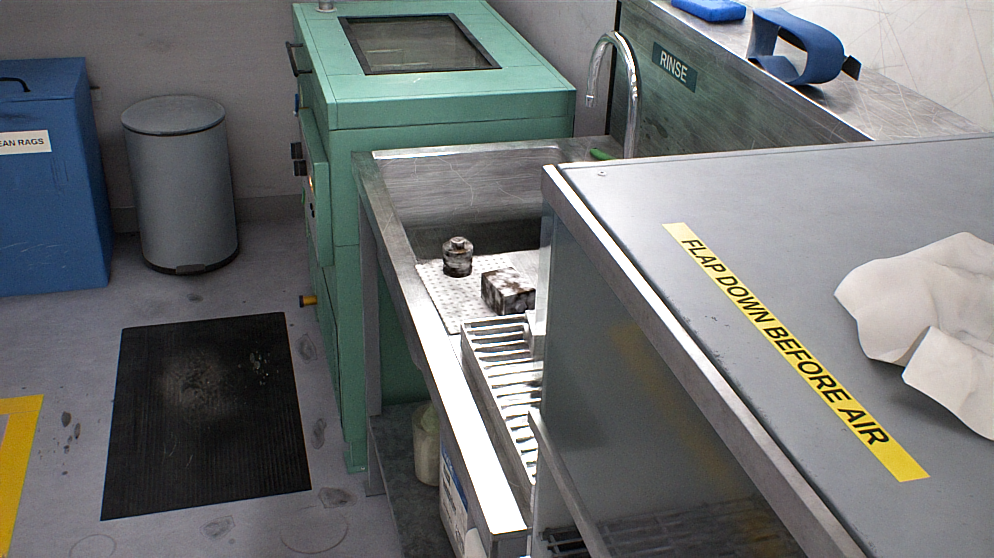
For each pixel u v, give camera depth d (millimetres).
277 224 3777
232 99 3547
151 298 3266
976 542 462
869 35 1306
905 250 726
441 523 2051
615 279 701
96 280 3293
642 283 669
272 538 2328
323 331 2788
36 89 3015
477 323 1408
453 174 2109
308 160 2221
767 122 1554
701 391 582
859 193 815
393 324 2357
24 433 2633
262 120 3613
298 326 3146
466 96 2129
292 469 2540
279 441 2637
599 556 797
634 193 799
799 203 793
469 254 1592
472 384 1352
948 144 922
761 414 545
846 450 519
